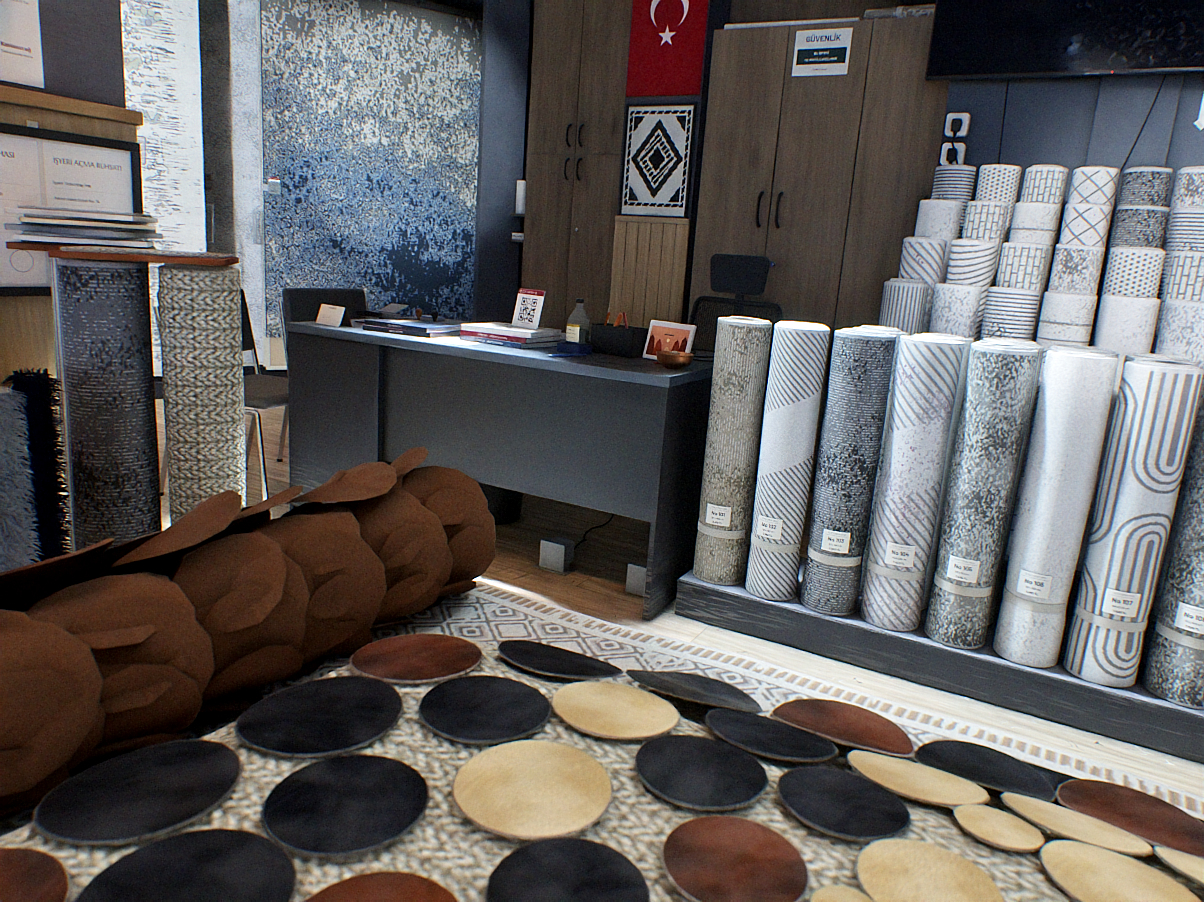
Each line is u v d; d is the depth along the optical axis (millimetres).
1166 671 2047
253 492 3571
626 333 2770
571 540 2971
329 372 3074
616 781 827
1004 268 2689
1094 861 754
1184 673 2016
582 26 5554
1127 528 2024
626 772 842
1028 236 2818
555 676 1085
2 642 807
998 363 2099
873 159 3759
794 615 2445
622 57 5450
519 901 652
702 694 1076
